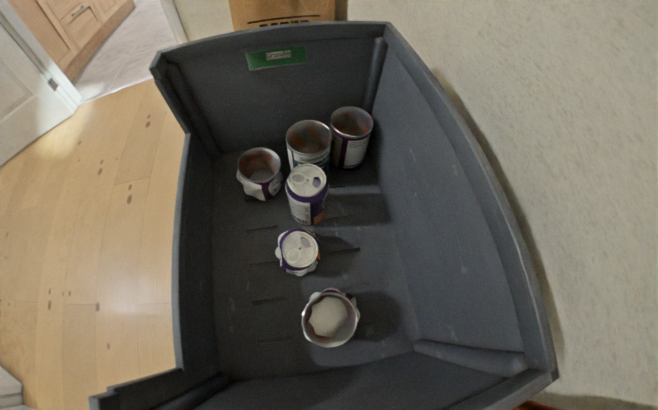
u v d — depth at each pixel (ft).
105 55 4.300
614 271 0.399
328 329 1.185
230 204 1.491
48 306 1.884
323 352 1.138
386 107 1.219
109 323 1.899
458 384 0.547
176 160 2.741
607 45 0.311
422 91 0.815
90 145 2.931
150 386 0.548
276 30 0.916
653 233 0.286
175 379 0.689
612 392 0.328
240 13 2.188
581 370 0.460
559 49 0.463
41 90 2.539
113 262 2.181
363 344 1.154
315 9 2.309
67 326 1.821
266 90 1.243
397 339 1.160
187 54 0.918
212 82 1.117
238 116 1.376
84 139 3.000
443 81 1.151
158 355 1.817
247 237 1.401
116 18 5.039
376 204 1.495
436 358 0.874
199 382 0.844
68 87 3.102
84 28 3.697
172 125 3.006
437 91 0.726
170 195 2.533
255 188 1.355
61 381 1.535
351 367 1.087
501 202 0.546
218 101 1.239
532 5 0.486
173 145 2.847
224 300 1.245
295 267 1.159
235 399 0.772
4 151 2.749
